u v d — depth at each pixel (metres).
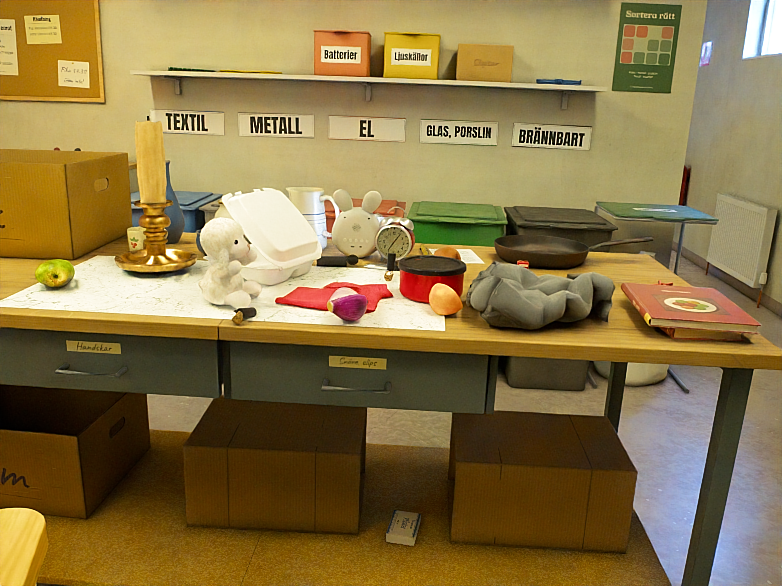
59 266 1.415
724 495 1.337
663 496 2.387
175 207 1.892
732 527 2.215
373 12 3.358
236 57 3.455
